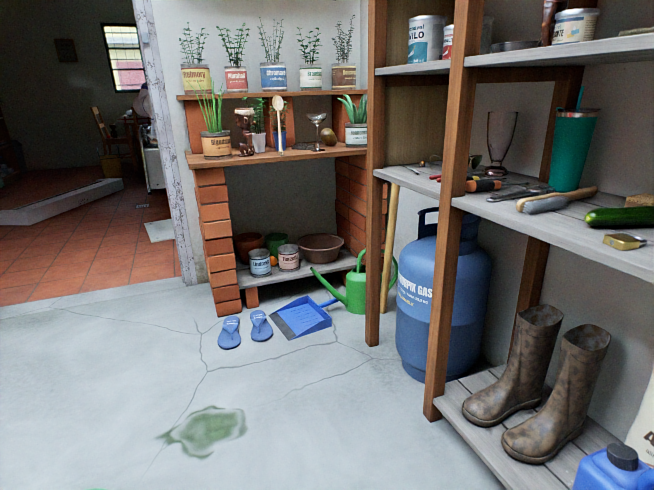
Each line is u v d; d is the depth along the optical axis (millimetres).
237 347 1662
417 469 1107
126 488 1078
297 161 2194
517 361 1109
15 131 5700
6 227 3319
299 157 1734
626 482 716
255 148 1825
